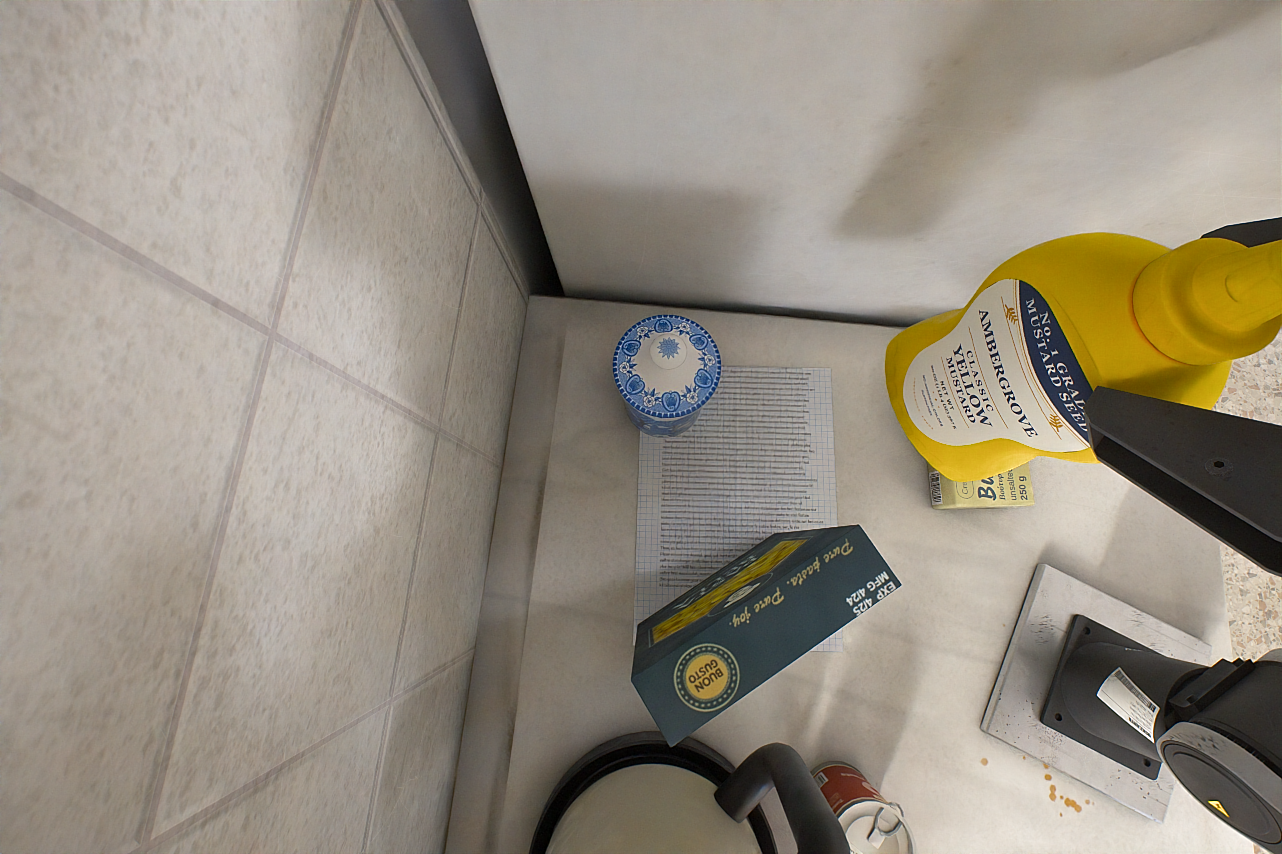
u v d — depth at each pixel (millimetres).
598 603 450
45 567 118
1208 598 450
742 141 309
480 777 423
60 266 116
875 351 496
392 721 300
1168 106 259
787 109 284
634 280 484
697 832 322
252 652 186
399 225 258
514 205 465
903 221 366
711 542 460
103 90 121
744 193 353
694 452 476
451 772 409
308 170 191
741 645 263
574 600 451
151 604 145
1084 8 219
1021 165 306
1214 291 167
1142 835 413
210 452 160
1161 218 337
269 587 191
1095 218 343
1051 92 258
